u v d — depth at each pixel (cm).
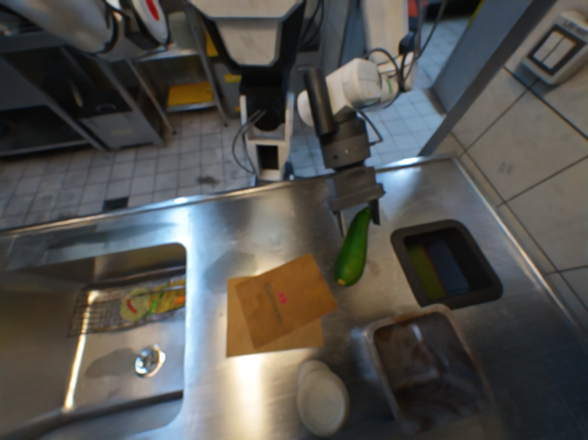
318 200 62.0
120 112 161.8
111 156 190.7
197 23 170.5
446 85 203.4
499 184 58.4
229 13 40.7
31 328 58.8
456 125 67.8
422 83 228.2
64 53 165.1
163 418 45.6
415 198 61.6
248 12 40.4
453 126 68.9
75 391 64.7
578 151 42.6
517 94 50.8
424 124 199.8
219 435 39.4
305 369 37.8
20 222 162.0
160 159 187.7
